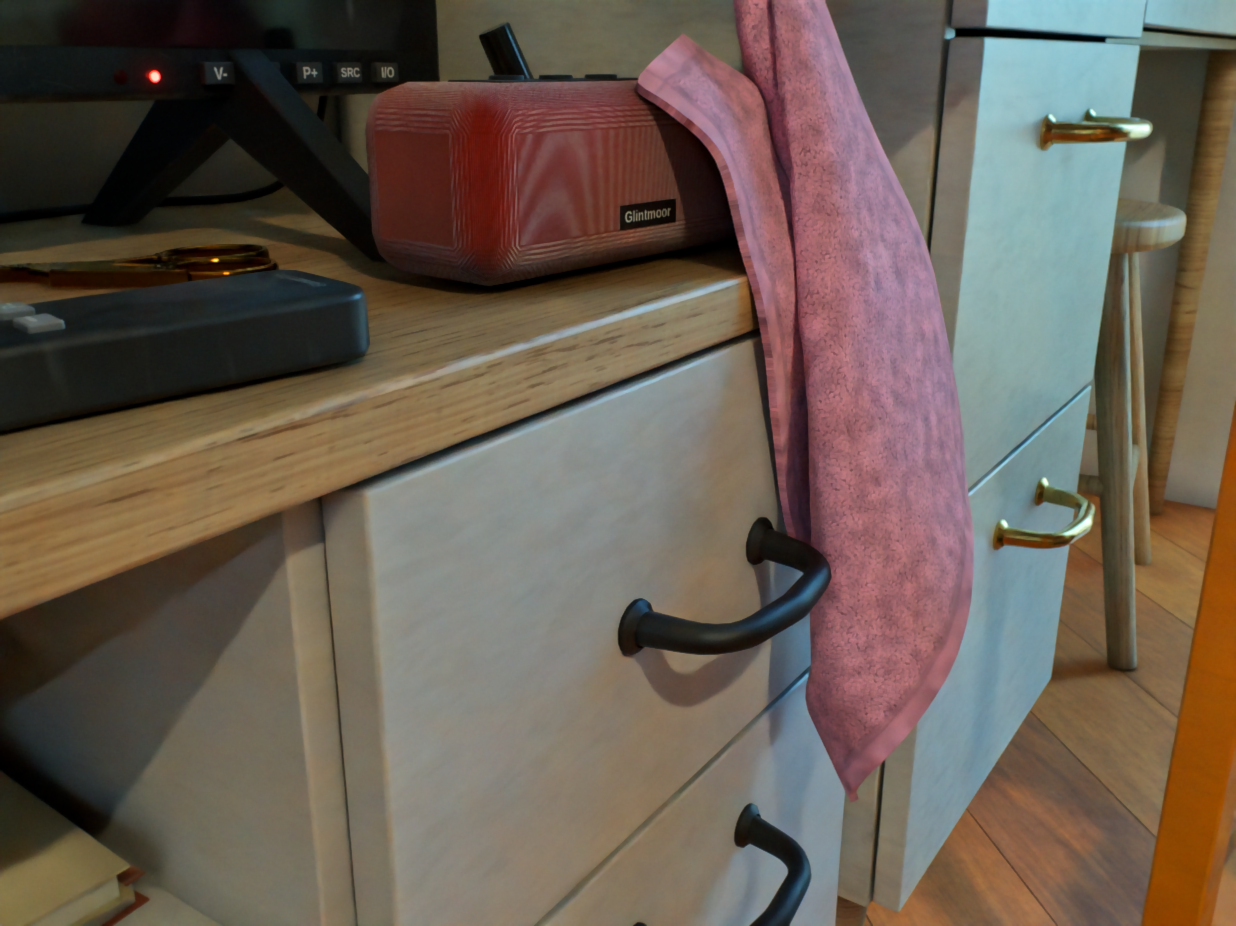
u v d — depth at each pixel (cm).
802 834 60.8
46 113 64.2
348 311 29.9
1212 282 155.1
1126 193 158.1
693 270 44.8
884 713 47.8
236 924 36.7
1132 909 85.8
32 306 28.2
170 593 33.7
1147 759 104.2
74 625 37.6
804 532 51.7
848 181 46.6
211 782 35.3
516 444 34.1
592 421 37.2
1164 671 119.2
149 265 42.3
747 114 46.1
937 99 57.1
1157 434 157.2
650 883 46.9
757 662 51.8
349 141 80.7
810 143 45.9
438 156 38.3
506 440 33.7
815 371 46.1
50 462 23.3
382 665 31.0
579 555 38.0
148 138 52.7
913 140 58.3
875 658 47.6
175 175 53.5
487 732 35.6
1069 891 87.6
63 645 38.4
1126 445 116.5
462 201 38.2
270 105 47.5
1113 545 117.9
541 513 35.8
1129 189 157.8
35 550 22.1
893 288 48.6
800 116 46.0
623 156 42.1
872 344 46.8
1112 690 115.6
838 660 47.9
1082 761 103.9
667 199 44.5
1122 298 114.9
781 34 46.4
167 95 46.4
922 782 70.7
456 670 33.7
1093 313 86.3
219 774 34.9
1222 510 54.8
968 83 56.2
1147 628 128.2
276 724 32.4
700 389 42.8
